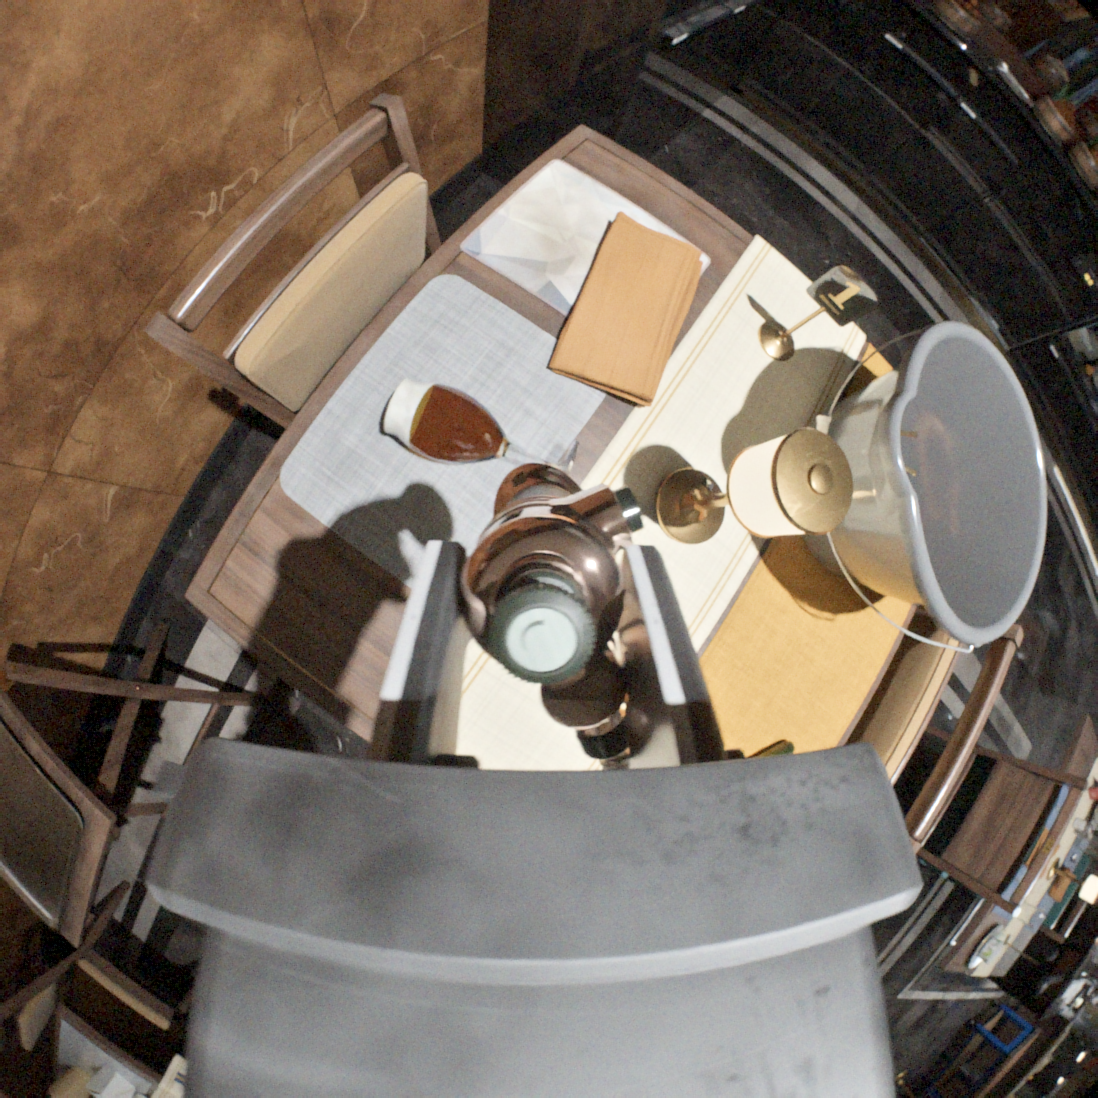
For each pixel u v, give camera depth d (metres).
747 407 0.566
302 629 0.505
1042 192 0.749
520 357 0.532
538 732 0.535
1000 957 0.724
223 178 0.550
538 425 0.534
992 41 0.470
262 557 0.500
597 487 0.105
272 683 1.206
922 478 0.541
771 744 0.571
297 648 0.504
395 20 0.514
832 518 0.317
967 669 1.507
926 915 1.537
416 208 0.529
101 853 0.475
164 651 1.162
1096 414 1.195
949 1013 1.693
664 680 0.075
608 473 0.543
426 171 1.044
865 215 1.458
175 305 0.367
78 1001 0.630
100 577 0.879
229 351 0.455
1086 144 0.463
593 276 0.524
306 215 0.812
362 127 0.389
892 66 0.800
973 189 1.000
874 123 1.083
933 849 0.960
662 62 0.690
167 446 0.901
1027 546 0.378
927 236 1.367
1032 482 0.375
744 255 0.568
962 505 0.481
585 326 0.518
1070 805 0.586
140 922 1.110
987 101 0.640
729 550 0.561
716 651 0.560
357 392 0.510
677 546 0.554
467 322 0.524
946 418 0.464
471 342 0.525
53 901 0.444
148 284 0.573
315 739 1.219
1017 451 0.388
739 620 0.563
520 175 0.533
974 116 0.725
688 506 0.530
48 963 0.905
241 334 0.456
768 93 1.270
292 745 1.211
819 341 0.582
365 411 0.512
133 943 1.097
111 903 0.969
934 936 1.563
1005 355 1.533
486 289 0.529
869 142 1.180
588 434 0.542
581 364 0.515
